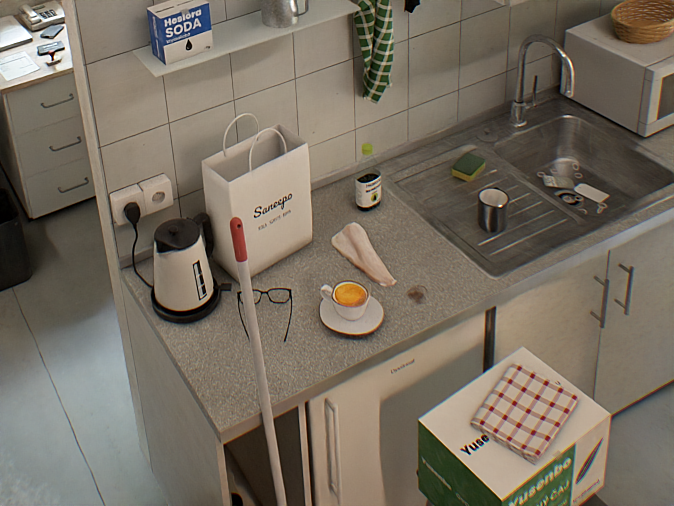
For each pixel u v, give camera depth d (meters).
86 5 2.181
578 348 2.596
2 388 3.245
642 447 2.829
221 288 2.345
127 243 2.502
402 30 2.688
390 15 2.519
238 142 2.554
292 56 2.532
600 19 3.009
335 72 2.627
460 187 2.694
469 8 2.783
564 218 2.533
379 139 2.810
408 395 2.330
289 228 2.441
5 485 2.902
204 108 2.456
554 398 2.127
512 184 2.685
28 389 3.230
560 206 2.575
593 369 2.674
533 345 2.487
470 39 2.835
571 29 2.966
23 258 3.677
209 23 2.217
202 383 2.131
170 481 2.659
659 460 2.788
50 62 3.807
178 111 2.420
